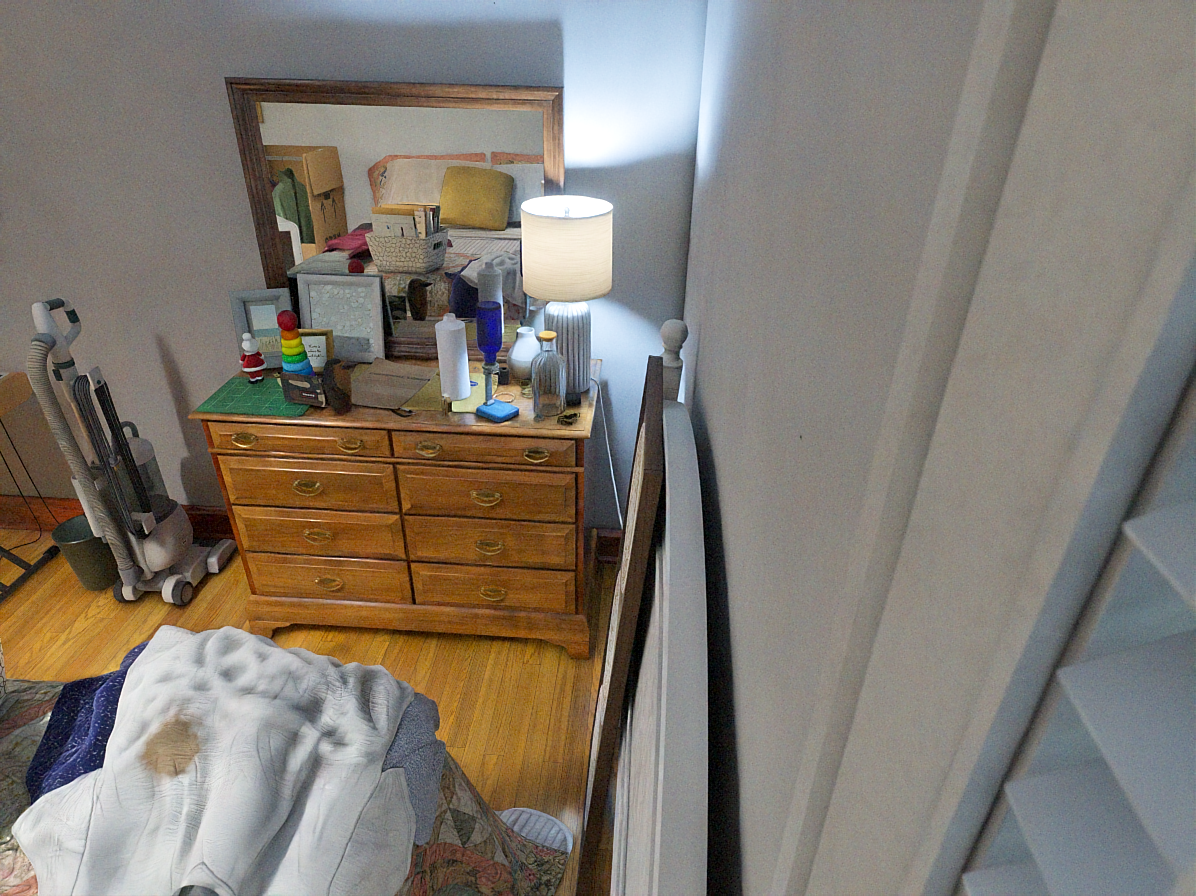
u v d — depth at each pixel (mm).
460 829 1422
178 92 2152
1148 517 162
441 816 1390
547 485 2122
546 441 2057
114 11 2058
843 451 427
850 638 314
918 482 267
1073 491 181
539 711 2280
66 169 2288
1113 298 169
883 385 363
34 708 1316
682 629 854
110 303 2505
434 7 1997
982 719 222
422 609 2415
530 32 2010
